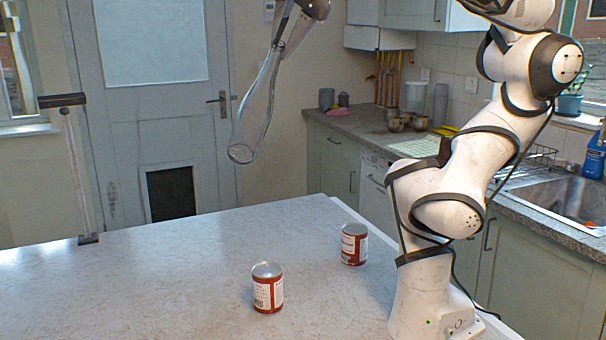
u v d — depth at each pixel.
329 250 1.397
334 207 1.696
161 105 2.802
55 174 2.682
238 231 1.521
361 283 1.228
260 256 1.367
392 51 3.139
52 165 2.660
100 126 2.699
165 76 2.774
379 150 2.327
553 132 2.088
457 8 2.171
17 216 2.669
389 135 2.516
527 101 0.889
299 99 3.157
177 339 1.027
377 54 3.160
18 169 2.596
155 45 2.698
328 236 1.482
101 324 1.079
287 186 3.331
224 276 1.267
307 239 1.464
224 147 3.047
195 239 1.471
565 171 1.934
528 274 1.624
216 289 1.209
